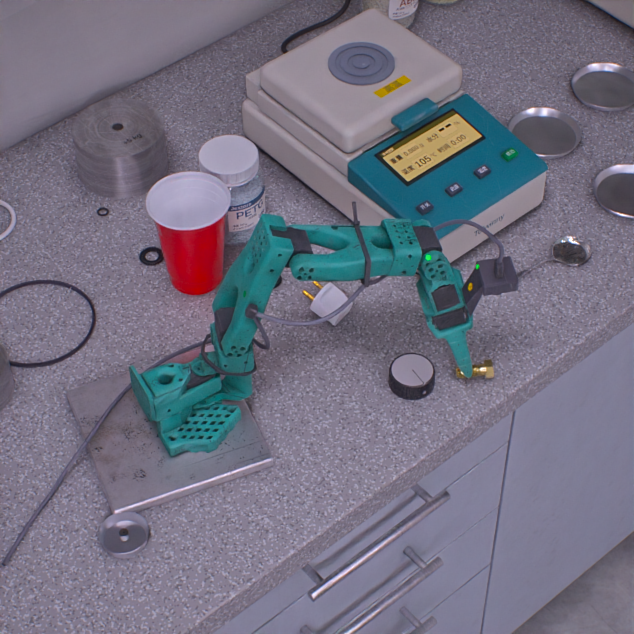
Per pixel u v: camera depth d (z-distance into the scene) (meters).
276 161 1.834
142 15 1.884
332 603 1.674
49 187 1.802
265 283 1.399
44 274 1.701
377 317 1.654
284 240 1.382
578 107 1.904
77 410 1.547
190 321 1.651
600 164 1.829
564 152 1.842
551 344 1.626
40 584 1.418
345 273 1.401
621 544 2.458
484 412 1.562
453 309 1.484
